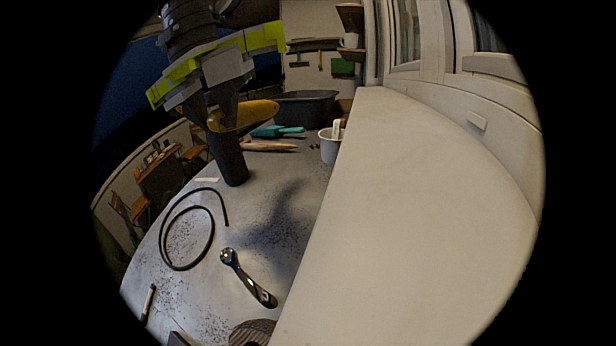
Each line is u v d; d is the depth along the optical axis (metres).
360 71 1.251
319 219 0.062
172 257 0.149
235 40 0.070
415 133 0.109
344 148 0.111
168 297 0.079
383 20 0.386
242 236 0.218
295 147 0.422
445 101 0.132
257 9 1.014
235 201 0.283
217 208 0.265
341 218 0.060
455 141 0.084
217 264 0.168
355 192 0.071
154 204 1.001
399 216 0.052
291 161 0.399
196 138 1.668
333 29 0.994
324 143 0.349
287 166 0.381
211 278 0.145
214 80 0.086
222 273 0.157
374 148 0.102
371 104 0.236
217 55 0.069
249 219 0.248
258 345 0.062
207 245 0.186
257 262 0.183
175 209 0.248
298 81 1.501
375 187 0.070
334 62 1.216
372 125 0.142
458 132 0.096
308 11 0.869
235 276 0.158
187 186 0.321
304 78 1.462
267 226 0.238
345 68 1.236
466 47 0.053
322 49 1.183
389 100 0.254
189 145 1.561
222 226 0.230
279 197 0.294
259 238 0.218
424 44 0.141
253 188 0.316
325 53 1.212
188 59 0.055
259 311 0.120
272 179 0.340
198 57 0.067
